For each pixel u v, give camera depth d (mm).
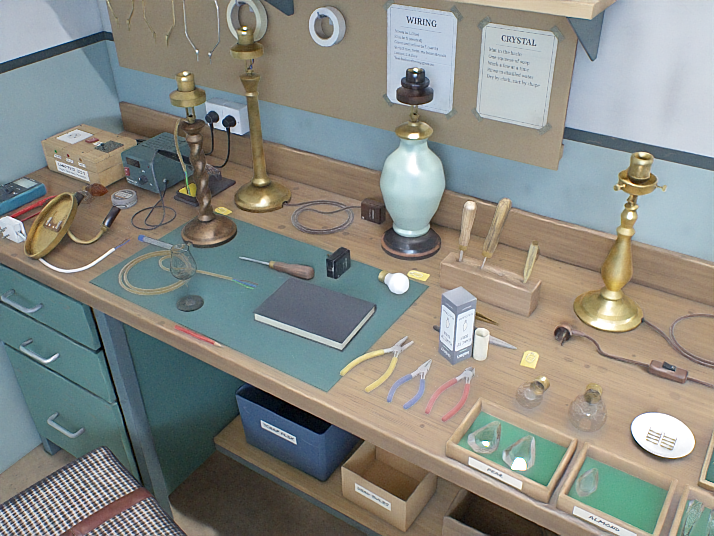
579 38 1175
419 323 1364
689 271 1377
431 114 1525
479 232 1612
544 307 1397
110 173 1855
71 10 1930
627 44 1258
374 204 1664
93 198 1815
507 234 1572
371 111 1610
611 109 1329
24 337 1851
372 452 1971
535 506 1019
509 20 1329
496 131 1457
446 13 1392
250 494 2110
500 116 1434
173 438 1932
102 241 1640
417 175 1438
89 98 2061
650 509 997
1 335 1936
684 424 1136
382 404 1188
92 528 1485
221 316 1391
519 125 1422
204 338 1330
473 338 1312
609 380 1223
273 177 1891
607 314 1340
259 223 1692
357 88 1601
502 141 1460
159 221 1711
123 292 1465
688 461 1074
